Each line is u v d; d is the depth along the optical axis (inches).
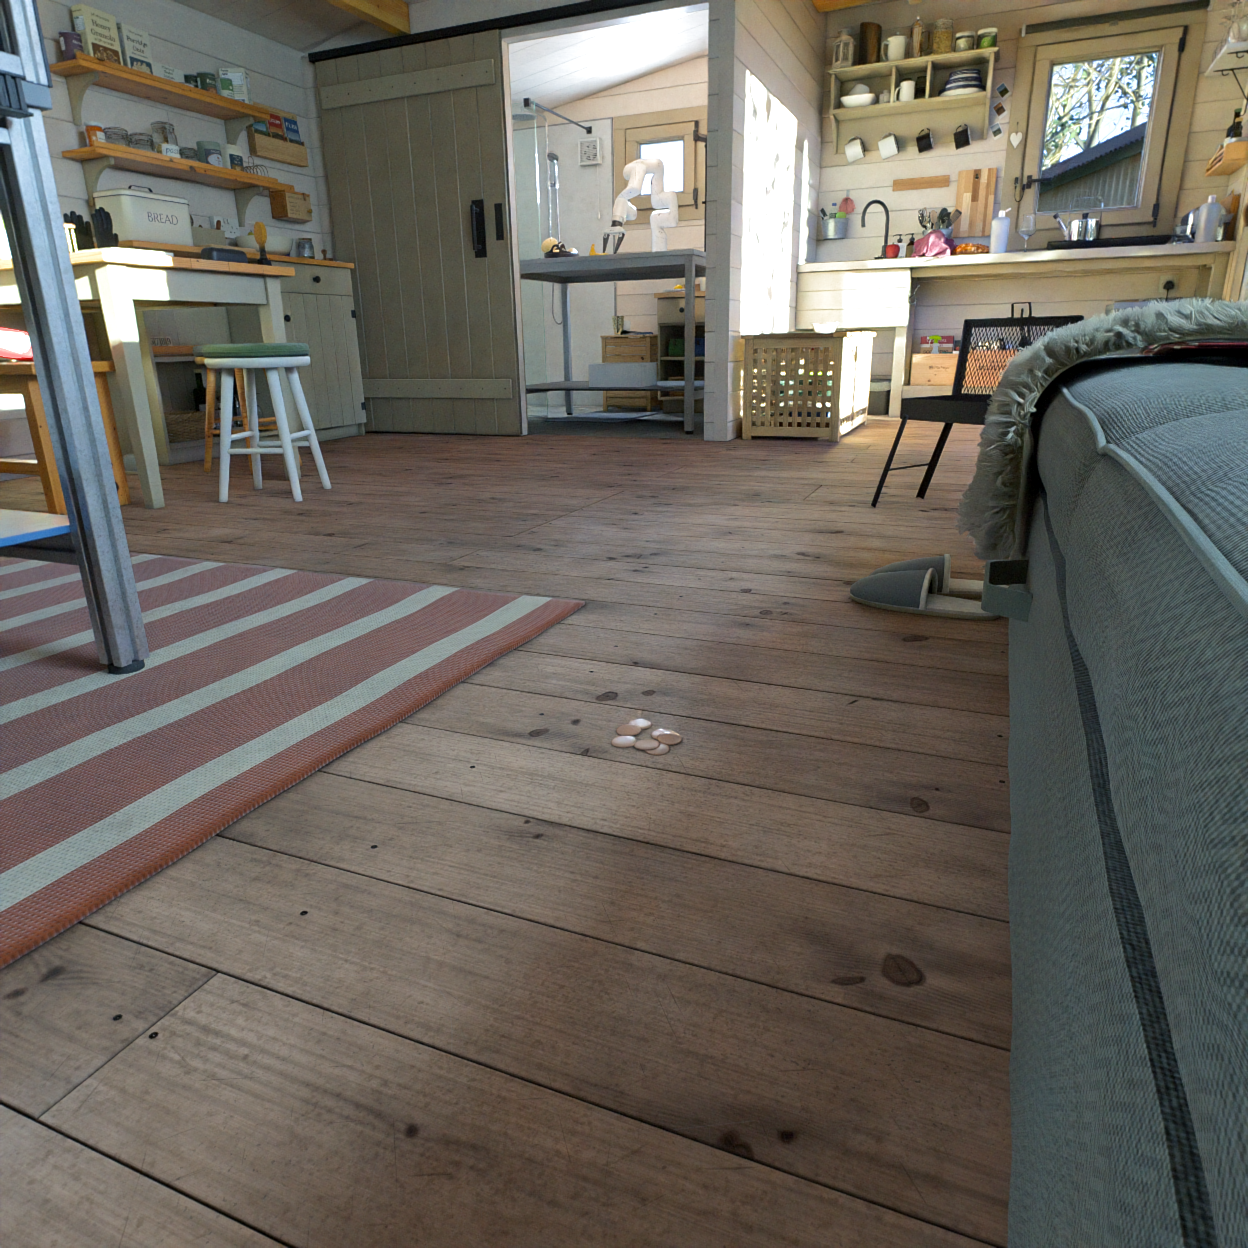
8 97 41.06
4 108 40.86
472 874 31.92
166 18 150.44
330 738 42.43
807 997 25.65
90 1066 23.70
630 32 197.62
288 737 42.76
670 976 26.62
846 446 155.07
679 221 233.18
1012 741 32.21
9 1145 21.38
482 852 33.29
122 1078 23.28
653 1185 20.05
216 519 99.78
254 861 33.01
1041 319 89.56
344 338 181.04
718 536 86.13
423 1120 21.85
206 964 27.54
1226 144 169.29
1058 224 190.33
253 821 35.79
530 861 32.65
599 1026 24.74
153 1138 21.49
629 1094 22.47
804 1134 21.25
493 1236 18.97
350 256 185.53
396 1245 18.82
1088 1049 9.74
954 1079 22.74
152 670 52.41
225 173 155.65
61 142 136.38
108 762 40.76
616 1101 22.27
